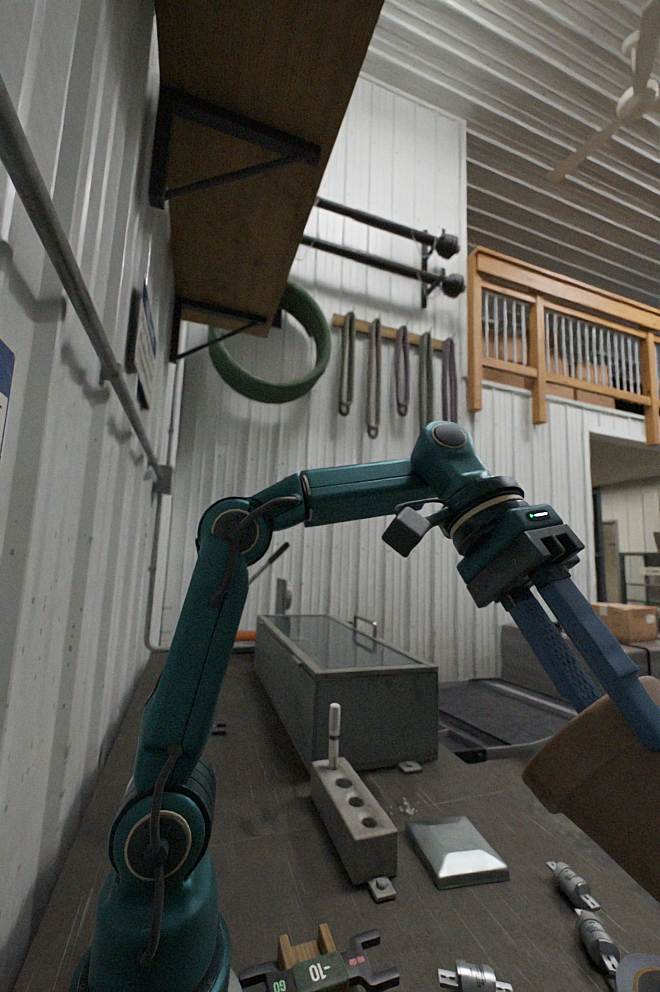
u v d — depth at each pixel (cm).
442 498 32.2
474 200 460.3
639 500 601.0
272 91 81.7
